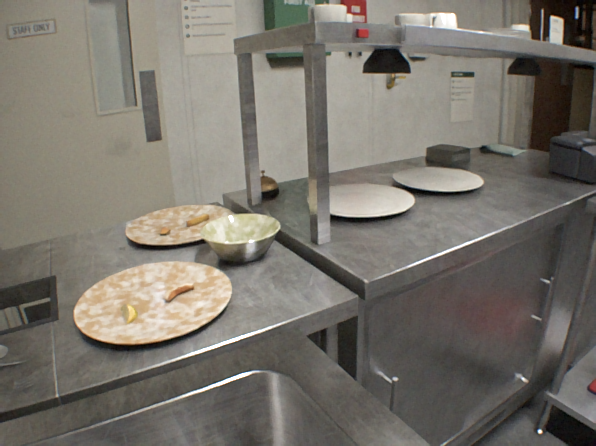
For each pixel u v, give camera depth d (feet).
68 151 5.680
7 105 5.028
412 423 3.219
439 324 2.960
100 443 1.470
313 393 1.618
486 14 10.210
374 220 3.187
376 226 3.071
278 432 1.856
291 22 7.178
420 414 3.238
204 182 7.690
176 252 2.950
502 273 3.392
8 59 4.854
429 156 5.008
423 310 2.803
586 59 3.873
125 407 1.544
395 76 8.917
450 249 2.648
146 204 6.558
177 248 3.016
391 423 1.443
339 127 8.855
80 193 5.945
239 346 2.001
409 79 9.459
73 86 5.451
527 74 4.199
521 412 4.870
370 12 8.397
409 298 2.682
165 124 6.353
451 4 9.479
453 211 3.304
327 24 2.313
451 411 3.520
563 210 3.397
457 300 2.992
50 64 5.186
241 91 3.315
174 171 7.335
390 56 3.192
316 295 2.334
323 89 2.486
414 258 2.553
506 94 11.269
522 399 4.408
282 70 7.812
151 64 5.956
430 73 9.744
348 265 2.510
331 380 1.685
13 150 5.244
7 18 4.677
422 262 2.521
